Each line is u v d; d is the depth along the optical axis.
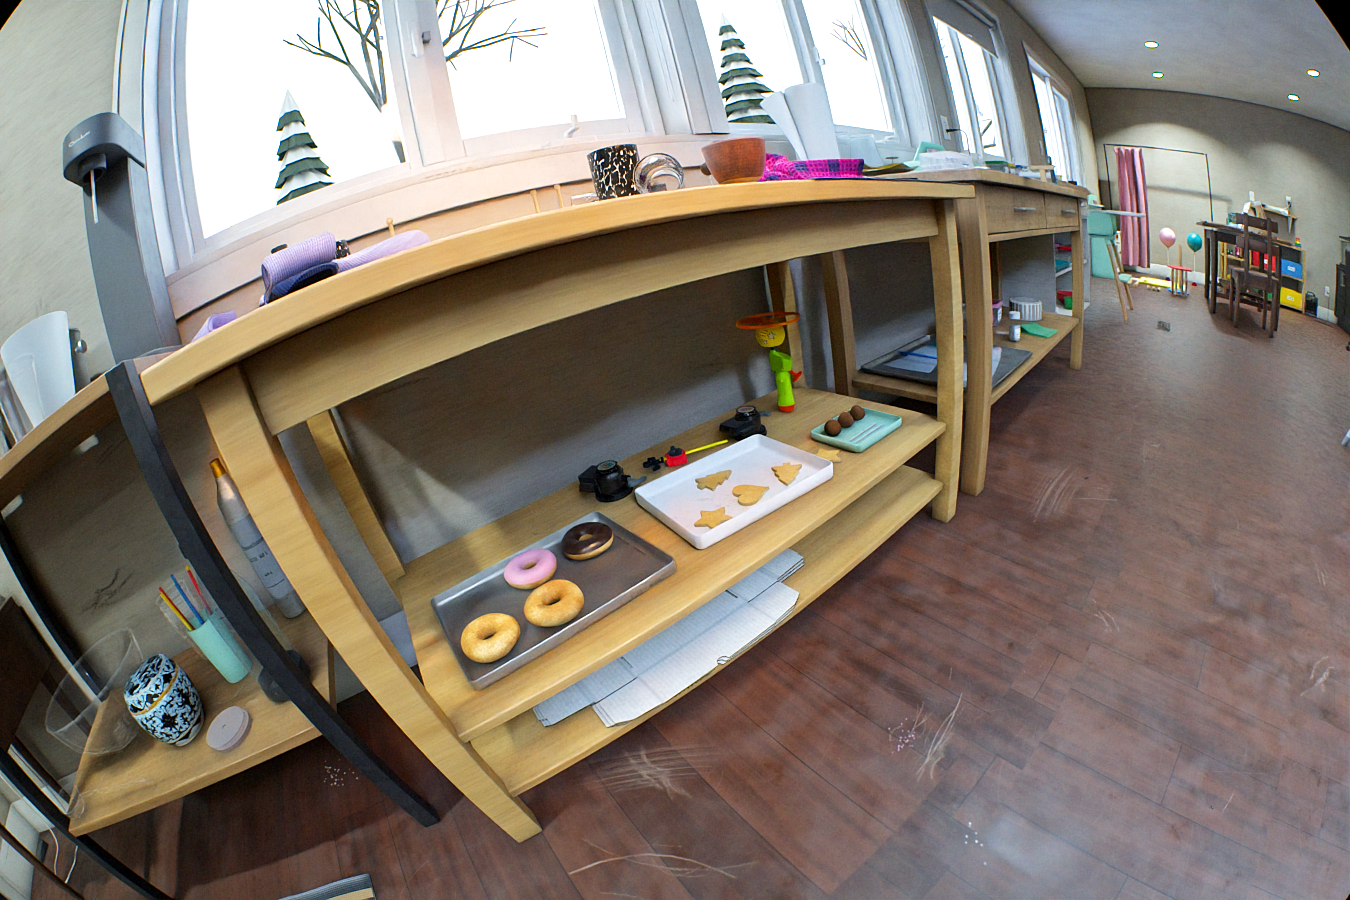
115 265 0.360
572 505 0.981
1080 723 0.525
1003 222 0.907
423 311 0.381
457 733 0.512
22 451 0.193
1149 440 1.096
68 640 0.441
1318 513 0.504
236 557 0.720
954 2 1.553
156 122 0.411
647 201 0.403
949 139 1.625
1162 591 0.650
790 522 0.777
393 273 0.308
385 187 0.710
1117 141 3.293
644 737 0.749
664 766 0.691
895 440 0.943
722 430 1.081
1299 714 0.248
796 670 0.812
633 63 0.986
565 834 0.599
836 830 0.531
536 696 0.558
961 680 0.689
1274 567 0.509
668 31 0.884
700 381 1.241
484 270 0.400
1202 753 0.352
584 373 1.061
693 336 1.191
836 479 0.862
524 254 0.416
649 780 0.672
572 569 0.779
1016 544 0.928
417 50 0.674
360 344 0.357
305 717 0.494
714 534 0.759
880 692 0.722
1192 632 0.538
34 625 0.384
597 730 0.659
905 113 1.573
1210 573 0.614
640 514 0.897
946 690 0.682
